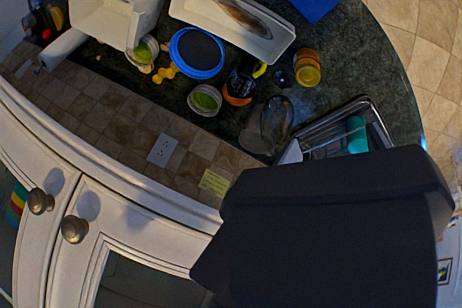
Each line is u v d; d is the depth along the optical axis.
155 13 0.311
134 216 0.181
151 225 0.187
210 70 0.487
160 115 0.580
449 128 0.554
